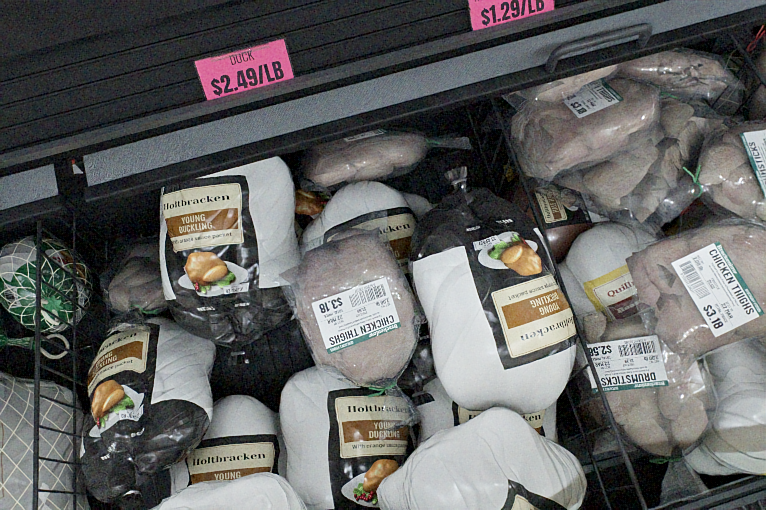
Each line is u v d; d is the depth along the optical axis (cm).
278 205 97.3
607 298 93.8
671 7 87.7
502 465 79.5
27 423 97.1
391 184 124.2
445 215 86.8
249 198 95.7
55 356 113.1
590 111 91.6
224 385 115.7
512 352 82.5
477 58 85.5
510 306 83.0
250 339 98.5
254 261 94.9
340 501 93.6
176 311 99.8
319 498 92.8
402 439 98.5
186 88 76.7
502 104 118.1
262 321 97.3
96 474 93.5
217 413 100.6
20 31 71.6
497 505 77.4
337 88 84.3
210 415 96.0
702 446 91.3
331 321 83.1
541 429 98.7
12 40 71.7
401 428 98.7
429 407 98.7
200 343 102.6
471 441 79.5
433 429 98.0
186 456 92.5
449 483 77.0
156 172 80.0
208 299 96.6
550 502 83.5
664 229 123.9
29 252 104.4
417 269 85.8
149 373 96.1
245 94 77.0
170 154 81.6
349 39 77.8
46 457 96.0
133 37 73.4
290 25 76.1
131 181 79.6
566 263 99.0
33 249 105.1
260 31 75.7
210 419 95.9
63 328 108.7
